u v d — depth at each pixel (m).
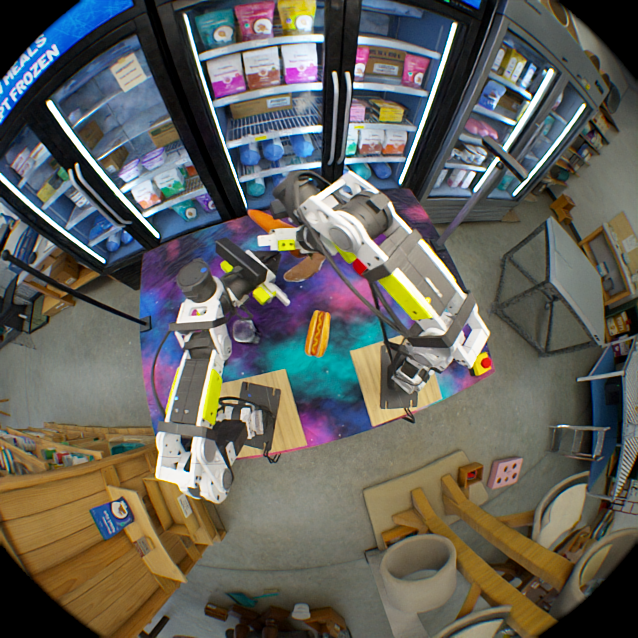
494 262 1.787
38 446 0.489
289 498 1.215
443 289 0.253
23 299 1.405
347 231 0.231
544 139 0.768
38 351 1.413
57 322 1.550
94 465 0.464
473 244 1.838
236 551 1.015
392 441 1.348
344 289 0.776
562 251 0.930
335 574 0.953
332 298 0.766
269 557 1.014
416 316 0.264
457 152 1.139
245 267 0.371
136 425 1.315
